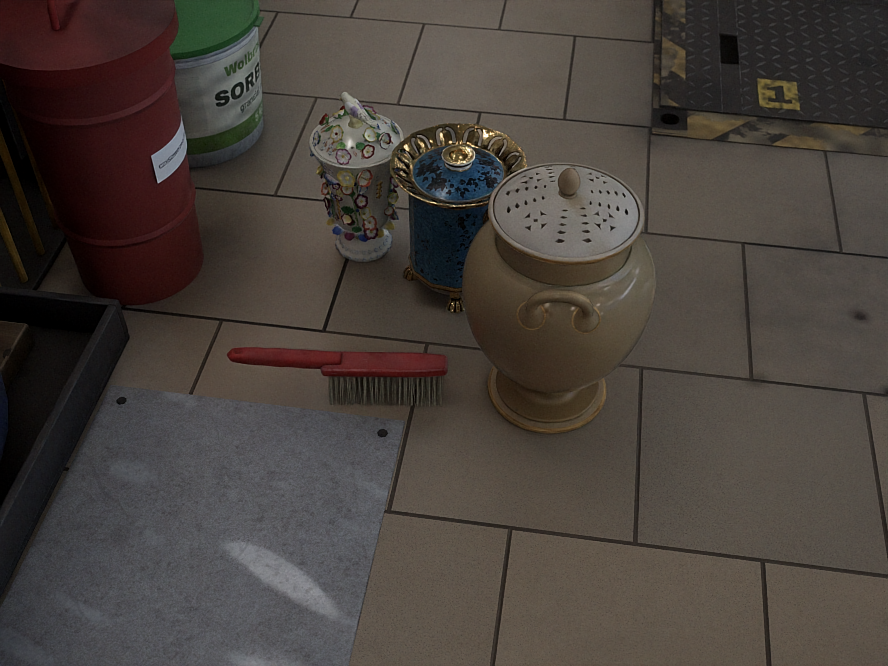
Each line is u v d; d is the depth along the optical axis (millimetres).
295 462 1310
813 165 1740
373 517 1254
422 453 1324
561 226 1130
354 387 1389
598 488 1288
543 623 1162
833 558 1220
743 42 2000
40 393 1376
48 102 1247
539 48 1990
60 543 1228
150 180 1369
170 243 1460
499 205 1172
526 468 1309
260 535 1236
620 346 1200
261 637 1146
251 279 1545
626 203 1167
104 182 1338
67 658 1128
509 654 1136
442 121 1824
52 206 1575
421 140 1447
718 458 1320
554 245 1123
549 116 1835
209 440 1334
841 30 2033
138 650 1134
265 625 1156
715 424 1358
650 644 1144
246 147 1753
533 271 1152
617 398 1388
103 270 1459
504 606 1176
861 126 1816
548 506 1269
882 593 1188
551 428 1339
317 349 1448
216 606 1172
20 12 1266
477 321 1218
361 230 1528
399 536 1240
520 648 1141
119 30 1242
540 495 1281
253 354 1340
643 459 1319
